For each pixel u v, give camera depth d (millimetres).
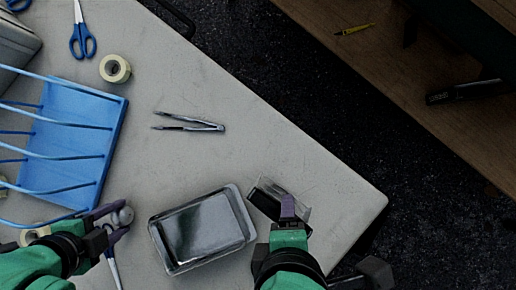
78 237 380
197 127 530
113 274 540
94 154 525
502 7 400
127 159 540
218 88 527
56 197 531
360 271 242
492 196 1199
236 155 526
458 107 958
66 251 346
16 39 496
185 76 531
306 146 518
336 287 236
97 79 542
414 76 966
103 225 540
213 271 531
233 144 526
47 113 530
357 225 513
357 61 978
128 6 537
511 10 393
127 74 528
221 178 529
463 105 957
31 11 549
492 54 519
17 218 556
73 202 529
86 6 542
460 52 940
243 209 511
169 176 535
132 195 540
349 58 980
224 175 528
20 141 554
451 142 961
